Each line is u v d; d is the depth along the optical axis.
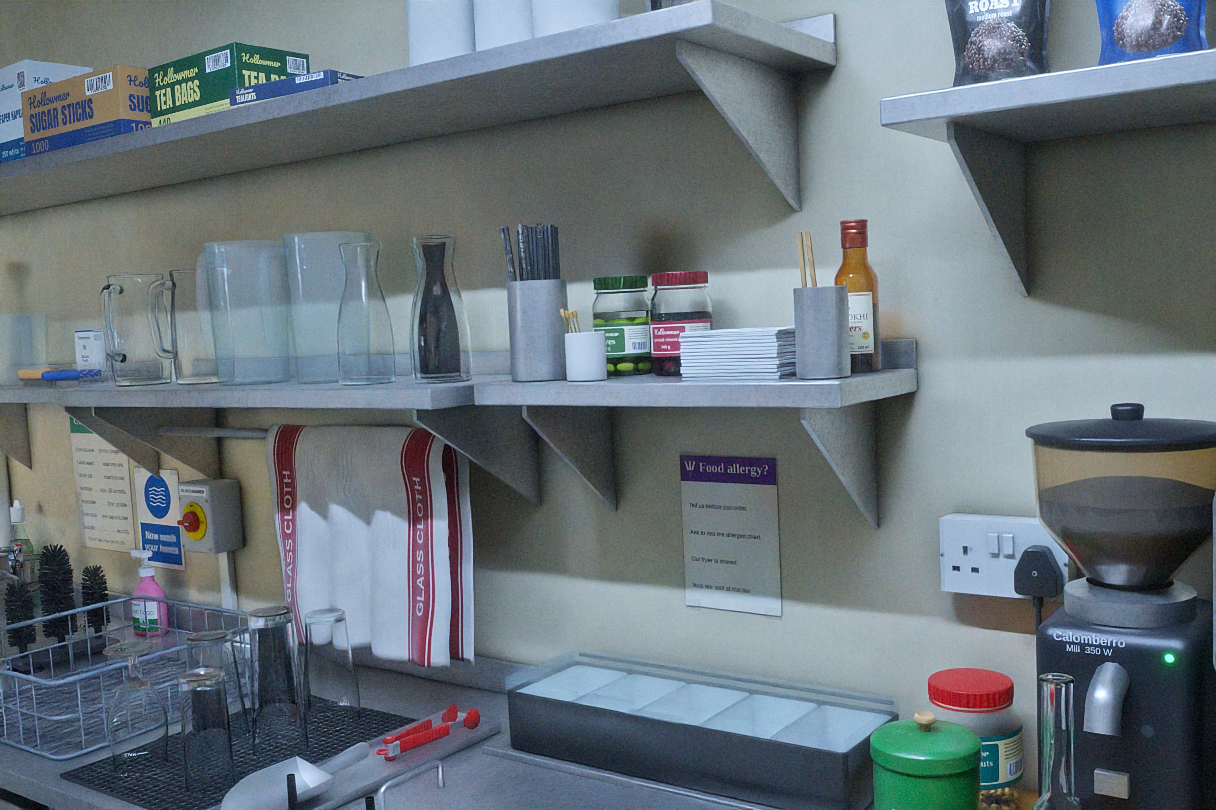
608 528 1.724
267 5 2.054
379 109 1.592
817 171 1.482
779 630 1.574
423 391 1.527
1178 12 1.122
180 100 1.874
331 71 1.620
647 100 1.618
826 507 1.517
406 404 1.547
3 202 2.388
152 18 2.250
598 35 1.294
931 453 1.429
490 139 1.787
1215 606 0.825
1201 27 1.131
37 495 2.658
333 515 1.824
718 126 1.558
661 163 1.615
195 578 2.331
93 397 1.980
